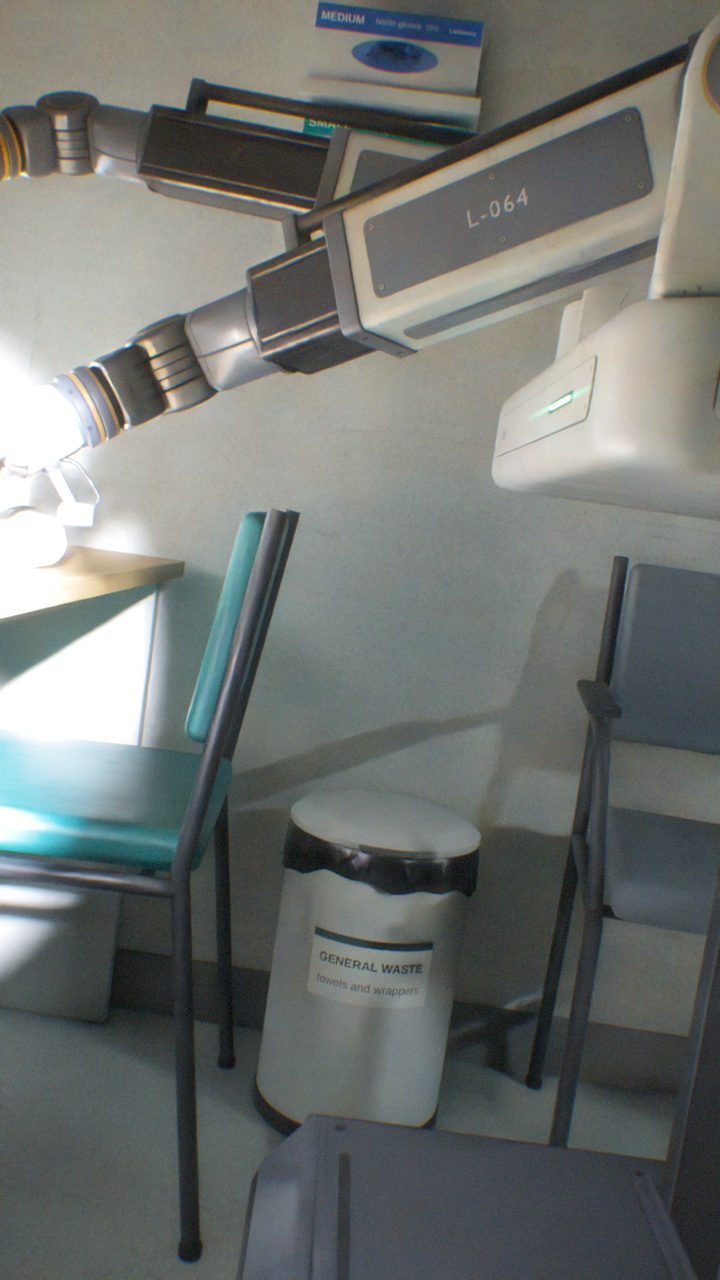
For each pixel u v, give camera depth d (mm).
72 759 1522
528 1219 1010
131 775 1483
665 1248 985
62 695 1778
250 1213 1091
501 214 737
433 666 1809
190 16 1724
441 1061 1628
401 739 1824
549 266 738
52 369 1790
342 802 1598
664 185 685
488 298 777
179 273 1765
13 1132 1495
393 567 1796
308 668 1820
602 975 1849
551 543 1780
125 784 1434
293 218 857
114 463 1801
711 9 1686
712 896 1317
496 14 1702
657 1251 990
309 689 1823
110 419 891
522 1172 1084
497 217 738
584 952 1354
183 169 1107
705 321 582
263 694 1828
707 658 1664
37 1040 1745
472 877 1586
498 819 1830
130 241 1763
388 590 1800
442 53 1634
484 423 1765
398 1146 1098
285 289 833
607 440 623
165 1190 1417
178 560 1776
